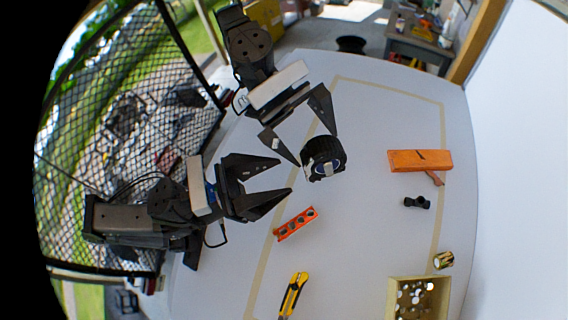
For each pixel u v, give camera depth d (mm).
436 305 388
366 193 559
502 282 299
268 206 308
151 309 938
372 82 751
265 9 1820
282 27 2440
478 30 653
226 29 226
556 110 206
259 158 307
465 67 943
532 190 291
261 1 1653
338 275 468
